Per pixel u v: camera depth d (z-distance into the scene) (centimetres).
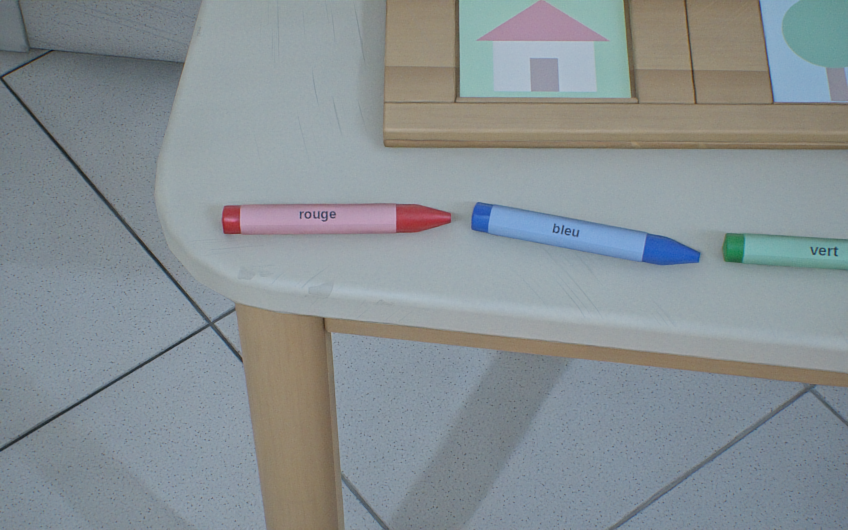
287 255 74.2
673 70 78.5
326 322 82.3
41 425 128.4
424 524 123.6
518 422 128.3
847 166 76.9
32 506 124.5
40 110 145.4
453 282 73.4
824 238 73.6
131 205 139.8
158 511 124.2
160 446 127.2
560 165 77.0
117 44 147.4
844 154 77.3
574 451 126.9
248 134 78.0
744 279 73.5
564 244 74.0
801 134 76.6
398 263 74.0
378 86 79.6
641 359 81.3
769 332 72.1
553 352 81.8
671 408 128.9
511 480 125.6
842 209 75.6
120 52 148.1
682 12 80.5
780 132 76.5
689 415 128.6
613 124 76.7
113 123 144.6
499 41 80.4
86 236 138.0
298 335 81.7
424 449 127.0
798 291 73.1
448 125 76.7
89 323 133.3
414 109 77.3
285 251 74.4
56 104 145.8
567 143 77.2
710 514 124.0
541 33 80.7
